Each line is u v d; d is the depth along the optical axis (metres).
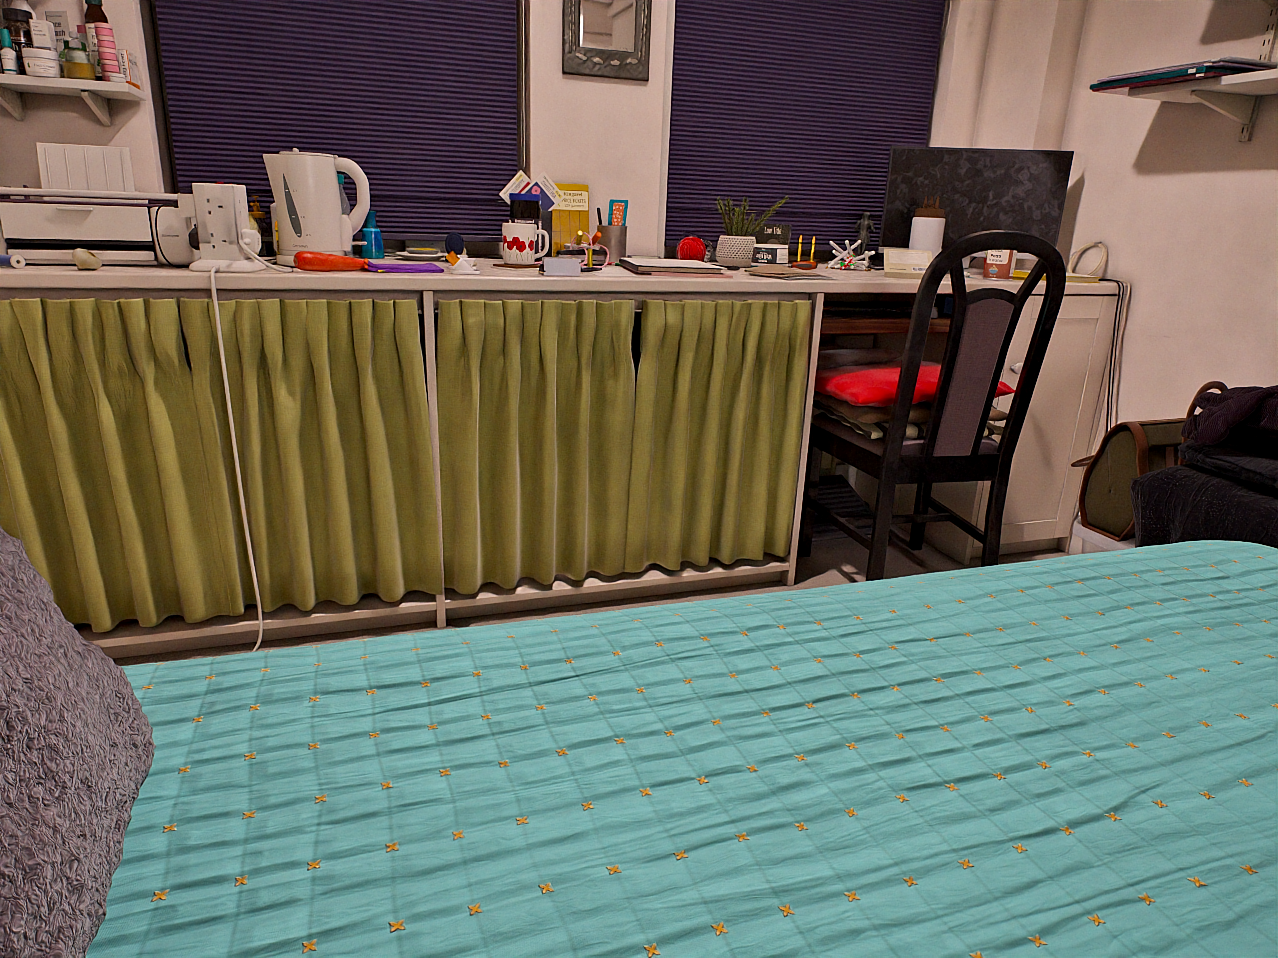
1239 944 0.486
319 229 1.807
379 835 0.544
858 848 0.549
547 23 2.235
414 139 2.252
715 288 1.962
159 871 0.507
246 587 1.876
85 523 1.676
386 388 1.814
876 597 0.908
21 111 1.916
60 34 1.857
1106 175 2.416
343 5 2.102
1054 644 0.827
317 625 1.947
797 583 2.327
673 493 2.096
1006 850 0.552
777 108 2.547
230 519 1.772
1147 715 0.712
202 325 1.626
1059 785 0.618
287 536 1.844
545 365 1.879
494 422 1.919
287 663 0.743
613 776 0.609
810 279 2.057
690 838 0.552
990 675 0.766
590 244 2.274
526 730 0.659
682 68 2.417
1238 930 0.496
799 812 0.580
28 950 0.357
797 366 2.094
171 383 1.667
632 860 0.531
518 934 0.474
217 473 1.728
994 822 0.578
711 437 2.077
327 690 0.697
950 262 1.838
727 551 2.200
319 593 1.914
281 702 0.679
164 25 1.999
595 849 0.539
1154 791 0.616
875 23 2.563
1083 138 2.482
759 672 0.756
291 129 2.149
